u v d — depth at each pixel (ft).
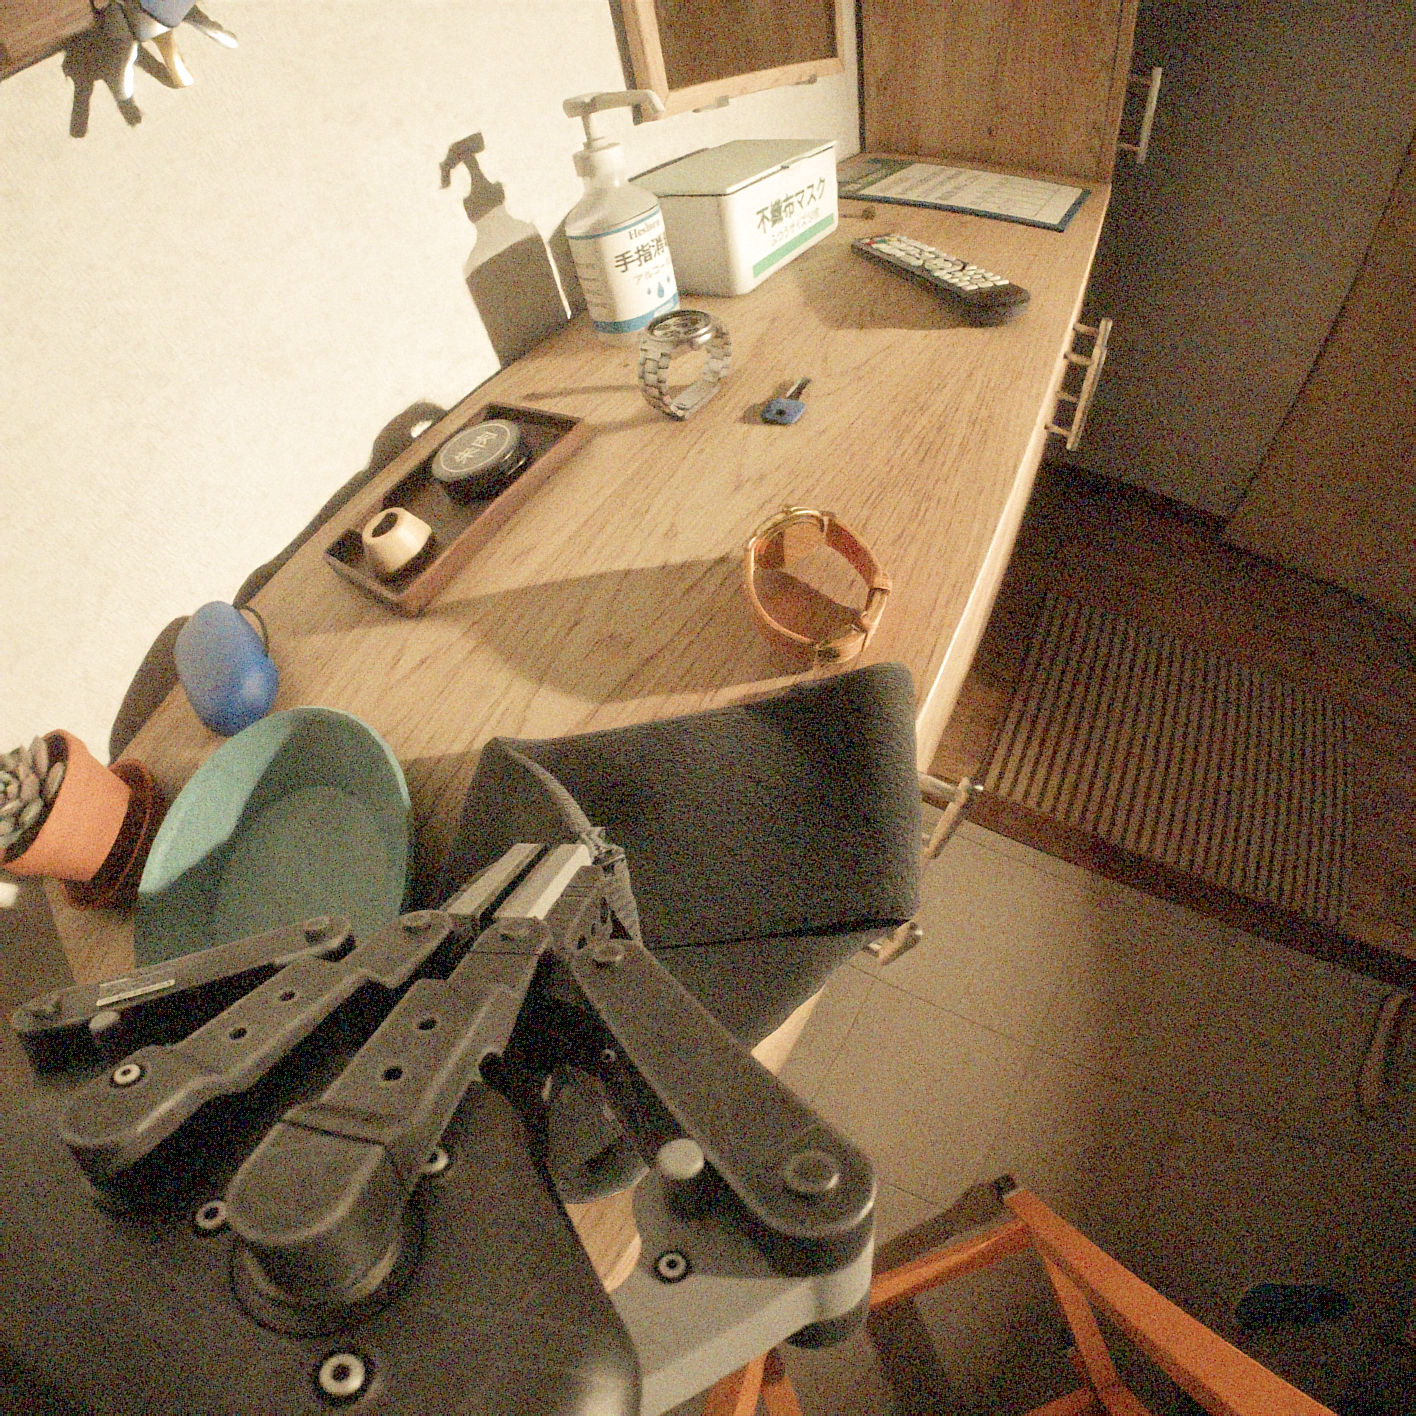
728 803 0.635
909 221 1.783
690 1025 0.216
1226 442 4.078
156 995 0.186
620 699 0.781
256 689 0.777
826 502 0.958
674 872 0.596
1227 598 4.301
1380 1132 1.916
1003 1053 2.752
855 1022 2.966
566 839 0.467
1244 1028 2.537
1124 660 4.077
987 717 3.978
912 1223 2.277
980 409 1.076
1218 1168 2.114
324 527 1.107
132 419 0.709
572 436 1.077
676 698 0.773
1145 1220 2.049
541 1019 0.261
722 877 0.589
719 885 0.585
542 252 1.372
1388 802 3.082
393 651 0.876
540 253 1.368
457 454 1.045
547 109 1.159
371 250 0.985
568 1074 0.450
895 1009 2.982
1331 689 3.677
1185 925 2.970
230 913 0.614
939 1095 2.671
